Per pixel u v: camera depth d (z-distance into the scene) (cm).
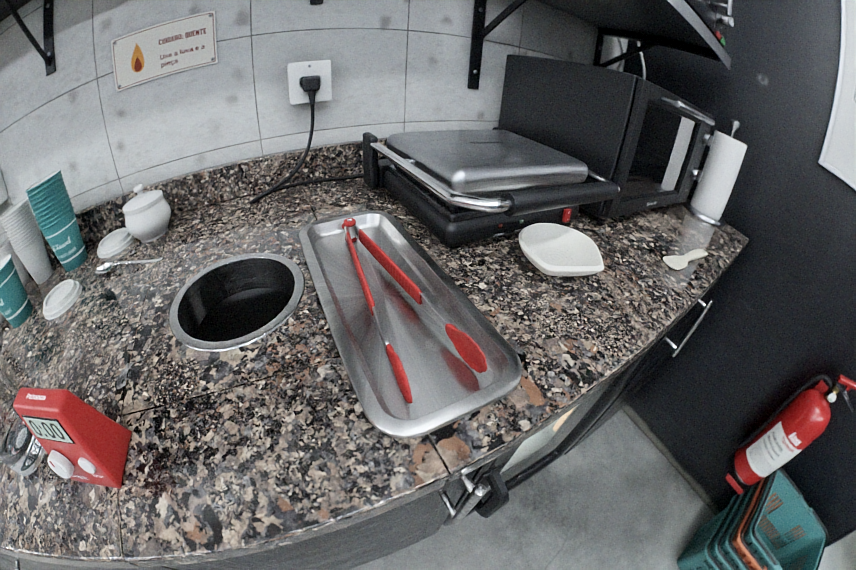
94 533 9.9
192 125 43.4
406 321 30.9
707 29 32.1
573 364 27.5
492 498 40.4
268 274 39.9
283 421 21.7
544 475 96.6
